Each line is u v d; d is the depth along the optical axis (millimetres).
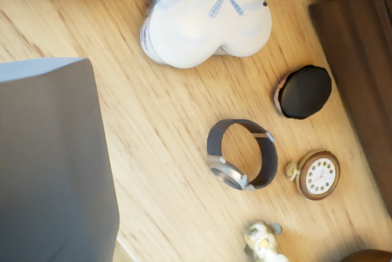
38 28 216
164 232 277
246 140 291
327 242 352
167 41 207
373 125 307
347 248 365
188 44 209
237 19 215
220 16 210
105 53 234
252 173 300
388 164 323
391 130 292
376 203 370
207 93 269
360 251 338
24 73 61
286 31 287
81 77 80
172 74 255
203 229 291
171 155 267
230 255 307
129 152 253
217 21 210
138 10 237
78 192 78
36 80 60
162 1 204
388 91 268
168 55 211
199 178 280
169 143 265
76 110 76
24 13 211
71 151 74
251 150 295
